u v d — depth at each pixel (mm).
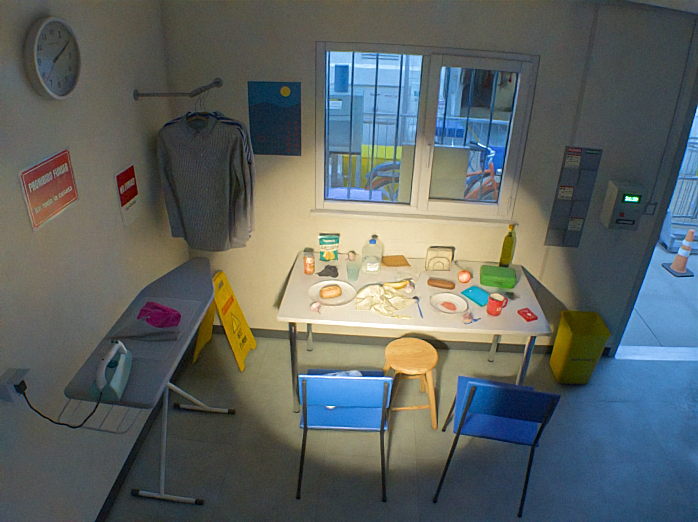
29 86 1474
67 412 1814
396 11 2351
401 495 2315
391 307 2491
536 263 2996
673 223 5318
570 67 2415
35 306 1607
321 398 1990
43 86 1491
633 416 2782
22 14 1377
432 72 2473
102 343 1919
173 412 2739
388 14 2361
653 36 2288
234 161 2395
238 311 3146
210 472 2386
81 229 1883
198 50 2499
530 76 2437
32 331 1593
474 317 2450
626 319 3151
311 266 2745
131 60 2157
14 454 1476
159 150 2404
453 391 2990
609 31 2304
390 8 2346
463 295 2634
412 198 2848
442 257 2824
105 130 2003
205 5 2382
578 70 2418
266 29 2431
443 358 3275
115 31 1979
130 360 1801
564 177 2696
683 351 3349
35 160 1555
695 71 2348
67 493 1790
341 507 2245
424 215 2889
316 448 2565
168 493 2252
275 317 3326
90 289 1977
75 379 1719
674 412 2798
